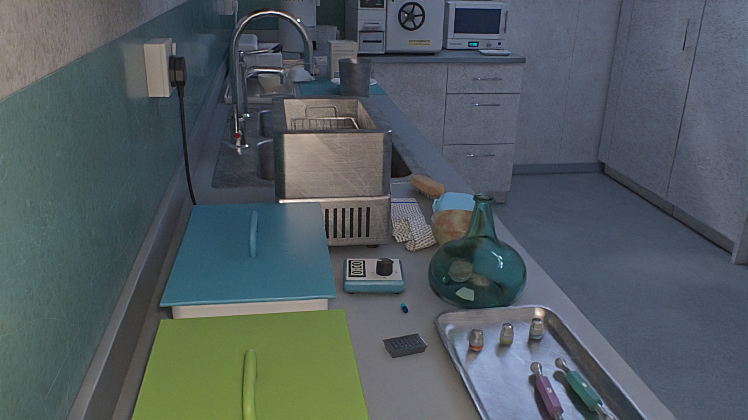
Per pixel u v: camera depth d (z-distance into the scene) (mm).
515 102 3656
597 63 4311
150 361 591
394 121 2031
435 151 1719
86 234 667
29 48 536
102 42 773
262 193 1374
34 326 515
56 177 580
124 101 861
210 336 633
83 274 651
